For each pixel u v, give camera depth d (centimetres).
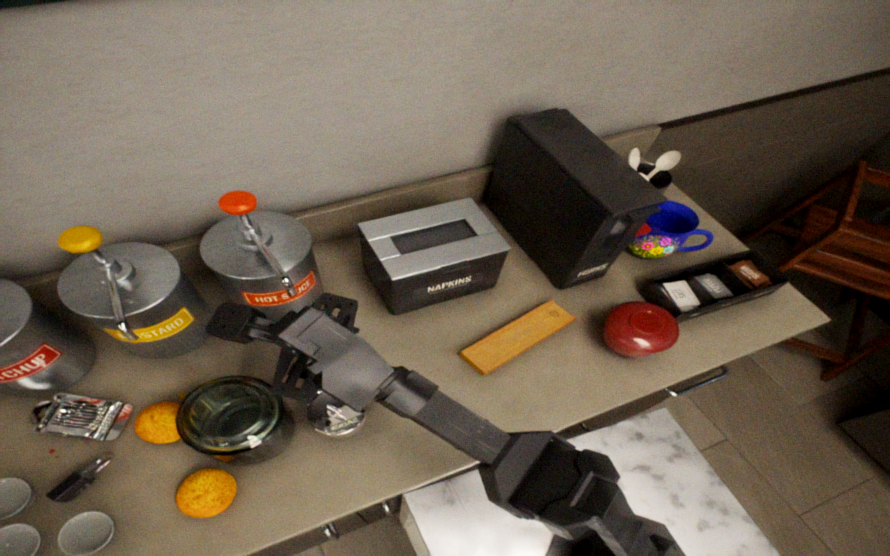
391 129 87.0
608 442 94.5
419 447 82.5
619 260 106.2
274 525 75.0
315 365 50.2
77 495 74.7
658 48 94.6
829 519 165.1
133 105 65.9
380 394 52.0
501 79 86.5
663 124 118.3
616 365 92.7
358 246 104.4
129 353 88.6
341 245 104.3
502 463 54.1
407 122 87.0
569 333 95.8
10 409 82.1
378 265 86.9
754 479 170.9
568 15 79.9
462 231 89.9
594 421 127.2
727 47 102.1
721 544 85.9
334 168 90.0
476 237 87.9
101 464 77.0
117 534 73.2
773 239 231.2
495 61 82.5
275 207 93.1
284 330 50.3
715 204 176.4
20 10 52.5
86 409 82.8
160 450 79.9
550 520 51.3
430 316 96.2
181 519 74.7
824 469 174.1
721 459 174.0
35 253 81.3
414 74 78.6
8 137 63.5
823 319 100.9
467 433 54.3
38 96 60.5
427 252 85.5
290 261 78.6
